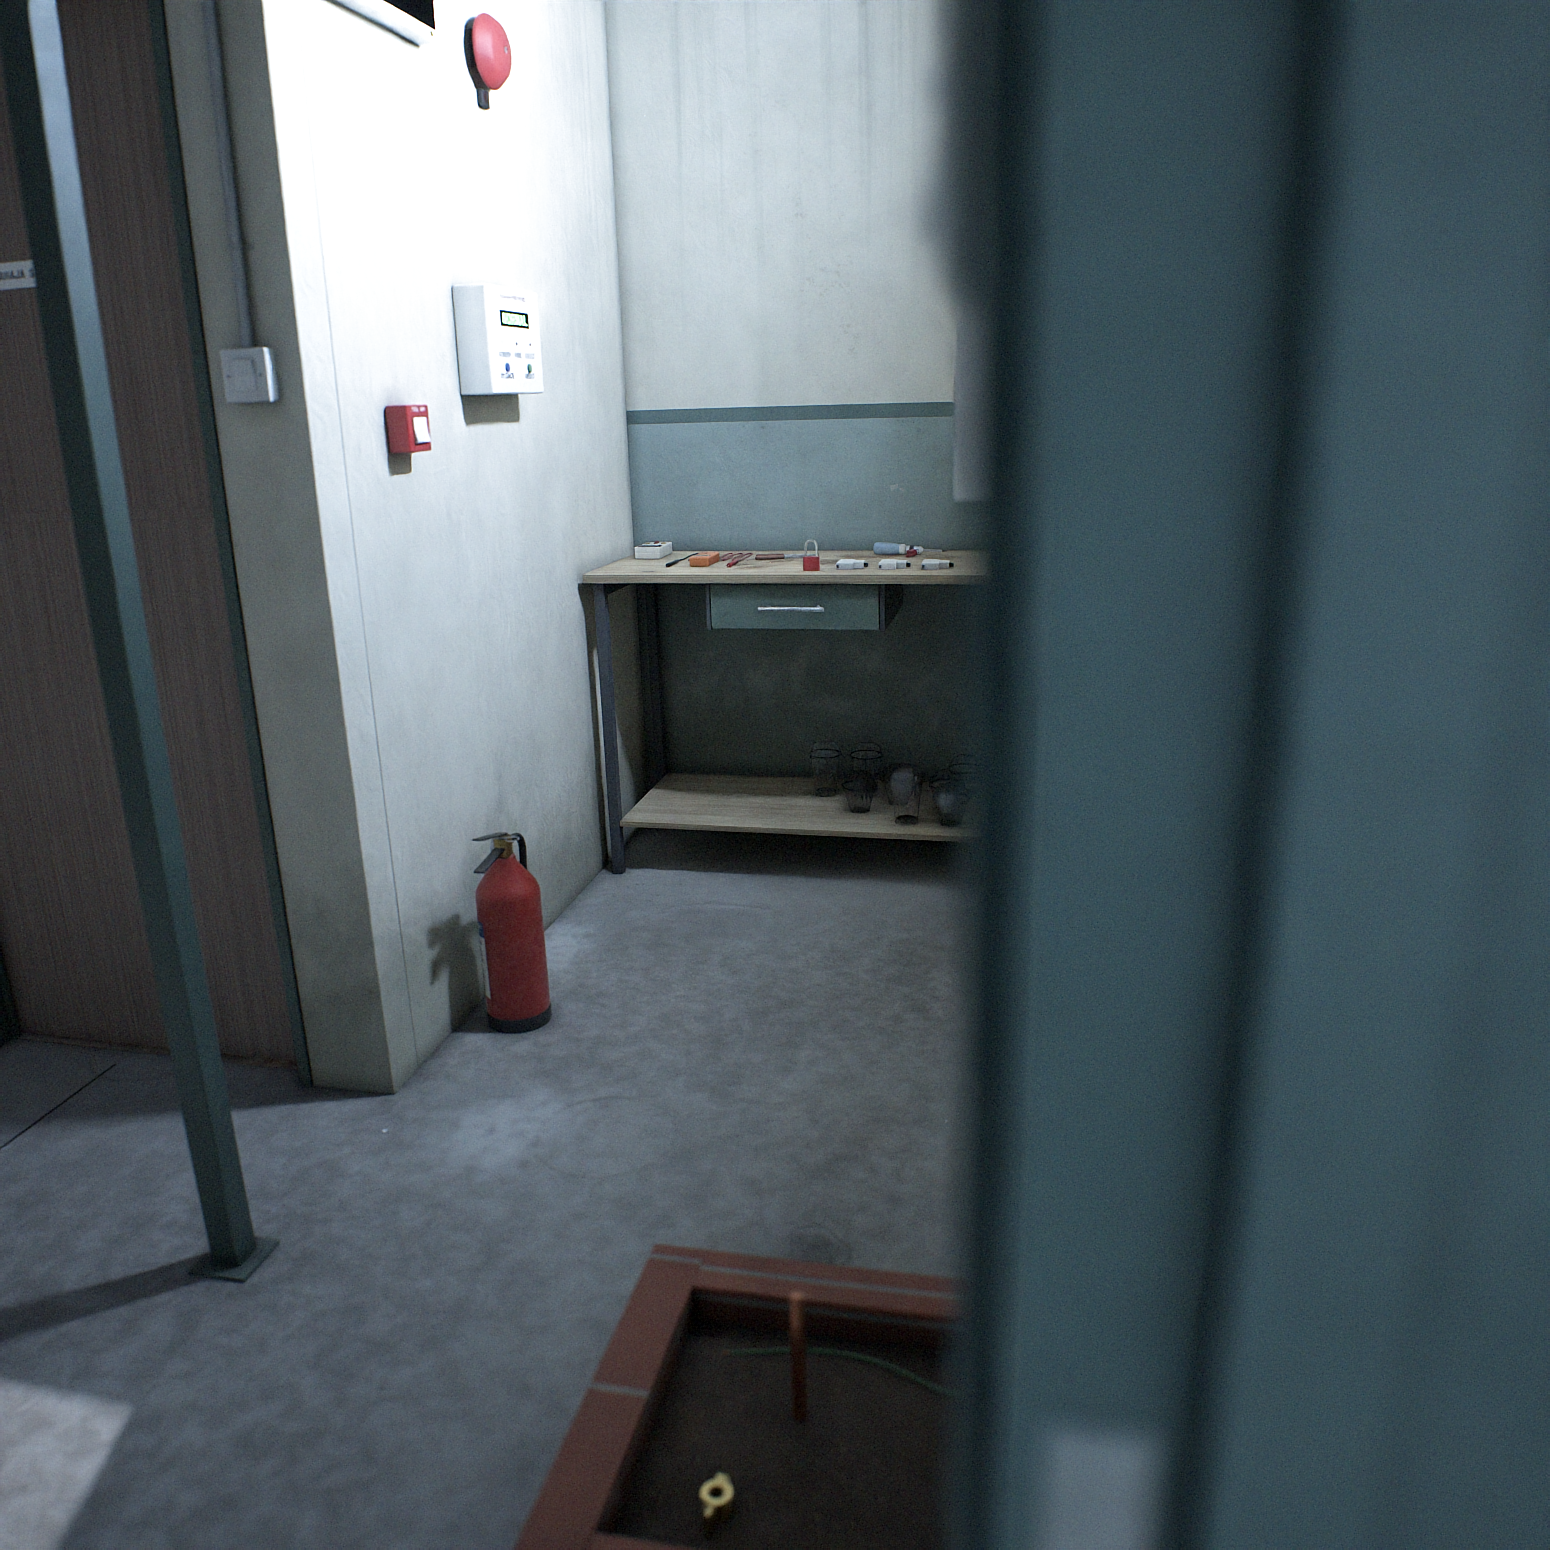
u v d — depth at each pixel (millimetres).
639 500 3684
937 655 3627
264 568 2143
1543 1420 260
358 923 2310
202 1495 1500
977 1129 296
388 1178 2142
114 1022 2592
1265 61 201
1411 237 194
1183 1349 273
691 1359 1461
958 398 1434
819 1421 1364
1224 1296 261
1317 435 205
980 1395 317
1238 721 233
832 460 3533
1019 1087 264
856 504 3554
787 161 3331
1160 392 219
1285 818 224
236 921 2447
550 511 3085
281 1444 1579
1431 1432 266
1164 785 239
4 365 2210
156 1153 2226
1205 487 222
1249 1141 243
